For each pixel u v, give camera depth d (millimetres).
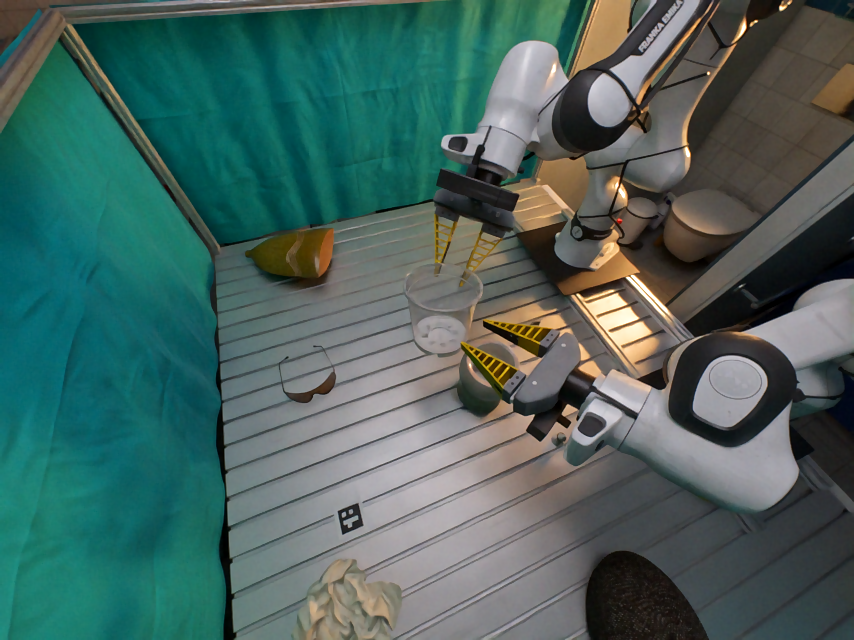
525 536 668
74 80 619
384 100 930
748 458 310
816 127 1611
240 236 1096
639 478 738
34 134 483
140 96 735
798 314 376
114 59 676
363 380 845
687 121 706
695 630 496
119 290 565
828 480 721
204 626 528
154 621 434
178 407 638
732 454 316
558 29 951
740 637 598
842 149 679
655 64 412
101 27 637
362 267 1062
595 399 381
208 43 709
